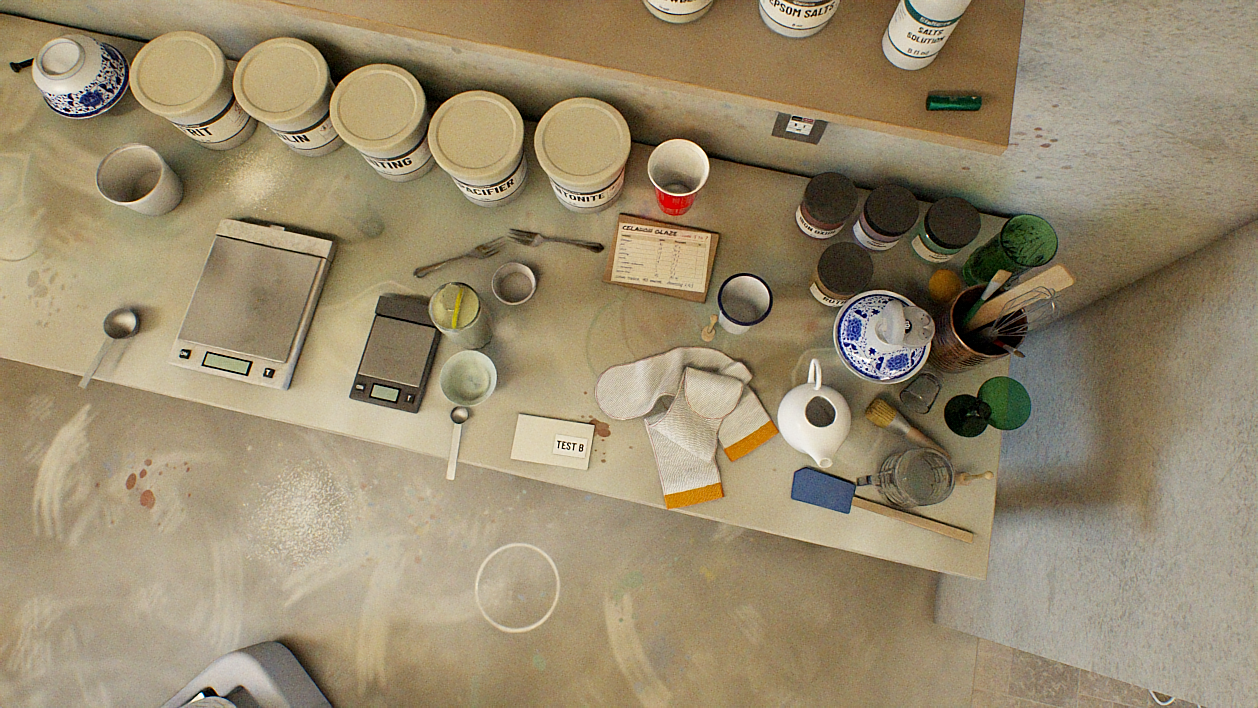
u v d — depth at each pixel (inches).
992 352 44.62
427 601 76.90
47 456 80.35
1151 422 49.22
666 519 78.92
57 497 79.31
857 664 75.52
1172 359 48.50
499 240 48.61
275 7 30.42
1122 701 74.72
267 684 68.09
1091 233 49.40
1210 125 36.97
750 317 47.34
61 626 76.24
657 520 78.89
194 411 81.58
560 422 45.52
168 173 47.43
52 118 50.67
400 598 76.96
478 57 45.49
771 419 45.82
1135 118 37.70
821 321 47.33
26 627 76.21
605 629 76.28
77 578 77.37
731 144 48.67
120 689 74.83
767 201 49.31
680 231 48.25
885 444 45.48
